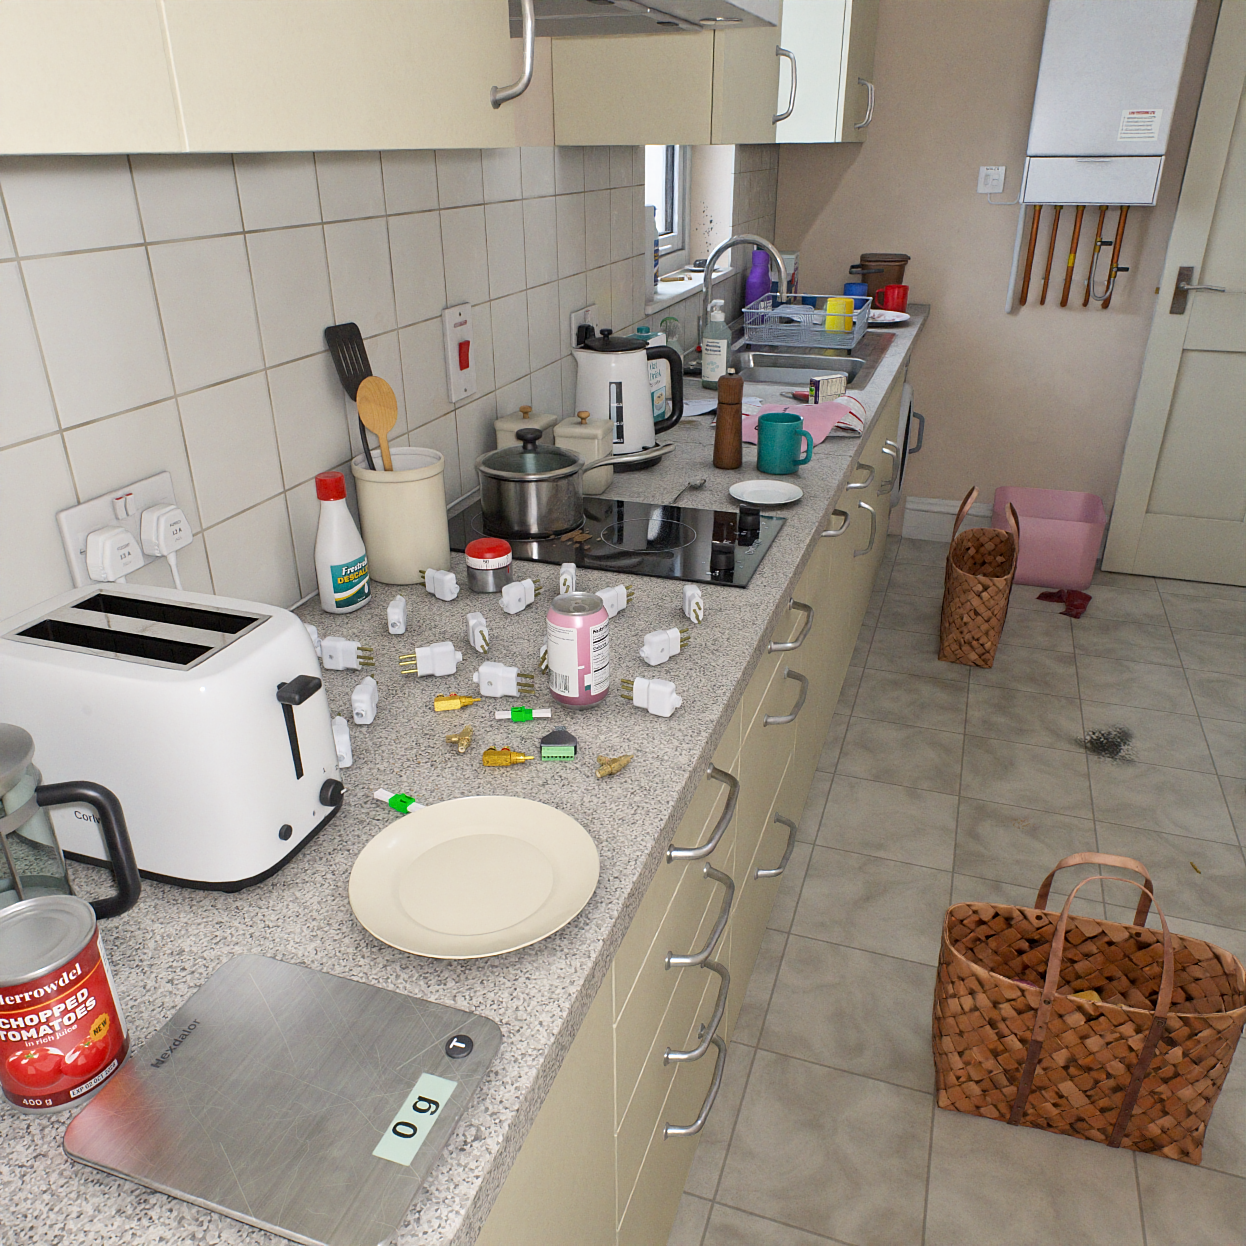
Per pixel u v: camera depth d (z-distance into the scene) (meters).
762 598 1.349
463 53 0.947
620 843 0.879
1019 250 3.570
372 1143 0.597
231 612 0.857
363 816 0.916
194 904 0.812
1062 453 3.830
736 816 1.410
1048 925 1.691
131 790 0.791
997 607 3.004
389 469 1.328
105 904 0.745
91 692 0.766
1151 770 2.602
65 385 0.955
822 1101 1.711
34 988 0.600
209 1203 0.565
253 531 1.235
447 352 1.613
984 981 1.572
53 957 0.613
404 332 1.495
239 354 1.171
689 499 1.725
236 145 0.687
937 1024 1.687
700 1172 1.595
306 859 0.862
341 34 0.776
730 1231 1.509
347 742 0.976
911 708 2.891
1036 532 3.586
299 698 0.788
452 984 0.733
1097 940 1.677
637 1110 1.067
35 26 0.538
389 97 0.845
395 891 0.813
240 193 1.138
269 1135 0.603
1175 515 3.640
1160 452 3.573
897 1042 1.822
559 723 1.061
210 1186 0.574
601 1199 0.972
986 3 3.346
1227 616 3.438
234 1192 0.570
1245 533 3.578
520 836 0.877
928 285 3.745
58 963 0.605
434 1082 0.635
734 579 1.393
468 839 0.877
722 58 1.762
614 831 0.894
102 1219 0.576
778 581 1.401
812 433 2.053
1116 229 3.483
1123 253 3.505
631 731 1.046
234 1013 0.687
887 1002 1.906
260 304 1.193
